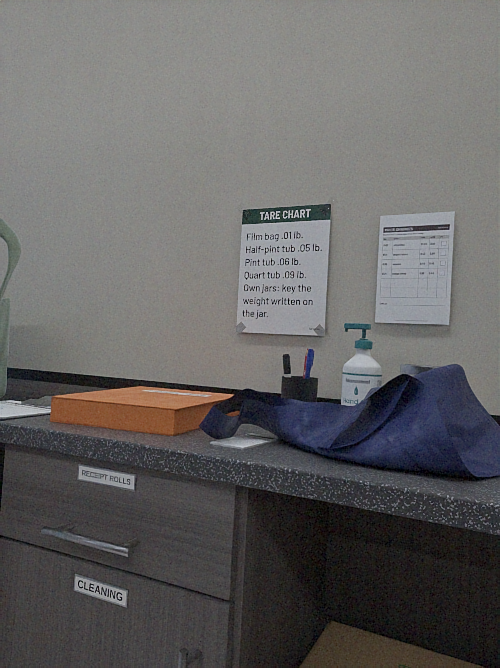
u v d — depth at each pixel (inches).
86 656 33.67
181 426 35.67
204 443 32.82
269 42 48.85
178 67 53.12
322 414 32.75
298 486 27.18
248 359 48.38
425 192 42.26
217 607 29.86
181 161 52.51
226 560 29.75
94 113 57.65
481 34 41.05
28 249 61.13
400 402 30.76
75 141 58.68
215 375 49.81
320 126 46.34
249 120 49.40
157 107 54.04
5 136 63.49
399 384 30.68
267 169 48.38
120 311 55.02
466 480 27.13
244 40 49.99
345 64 45.61
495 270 39.83
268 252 47.67
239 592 30.10
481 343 40.02
